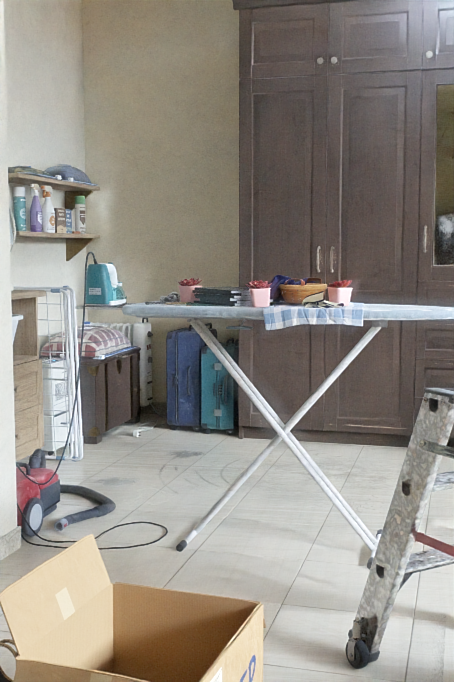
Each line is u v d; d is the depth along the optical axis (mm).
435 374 4744
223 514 3643
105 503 3715
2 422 3104
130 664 2116
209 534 3387
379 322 3074
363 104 4699
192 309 3081
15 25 4900
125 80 5708
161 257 5765
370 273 4780
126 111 5727
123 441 5040
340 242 4811
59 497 3651
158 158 5702
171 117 5651
